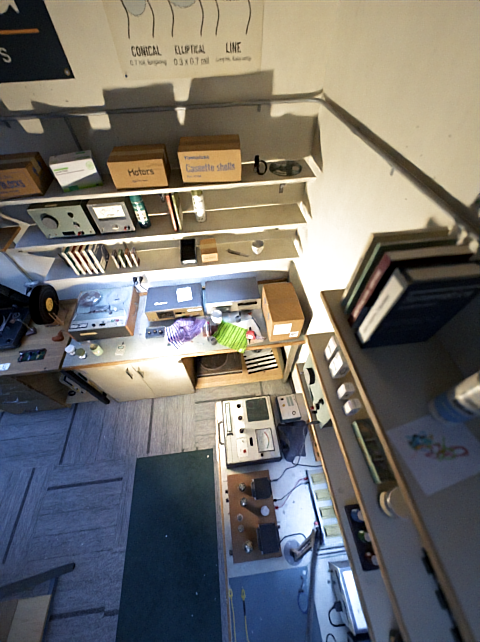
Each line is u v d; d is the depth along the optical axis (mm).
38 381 2057
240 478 1282
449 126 606
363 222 1001
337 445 1017
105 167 1382
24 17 949
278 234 1858
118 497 2006
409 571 611
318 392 1017
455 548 443
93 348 1792
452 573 424
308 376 1055
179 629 1583
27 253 1748
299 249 1830
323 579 1099
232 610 1049
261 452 1308
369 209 954
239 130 1317
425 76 656
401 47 723
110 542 1843
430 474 509
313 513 1236
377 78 835
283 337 1810
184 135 1307
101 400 2368
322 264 1447
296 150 1423
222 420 1412
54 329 1949
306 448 1410
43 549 1828
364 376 639
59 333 1900
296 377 2307
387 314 562
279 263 2087
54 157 1207
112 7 955
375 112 862
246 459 1290
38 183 1220
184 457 2163
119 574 1741
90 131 1249
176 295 1960
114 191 1260
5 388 1926
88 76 1096
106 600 1668
